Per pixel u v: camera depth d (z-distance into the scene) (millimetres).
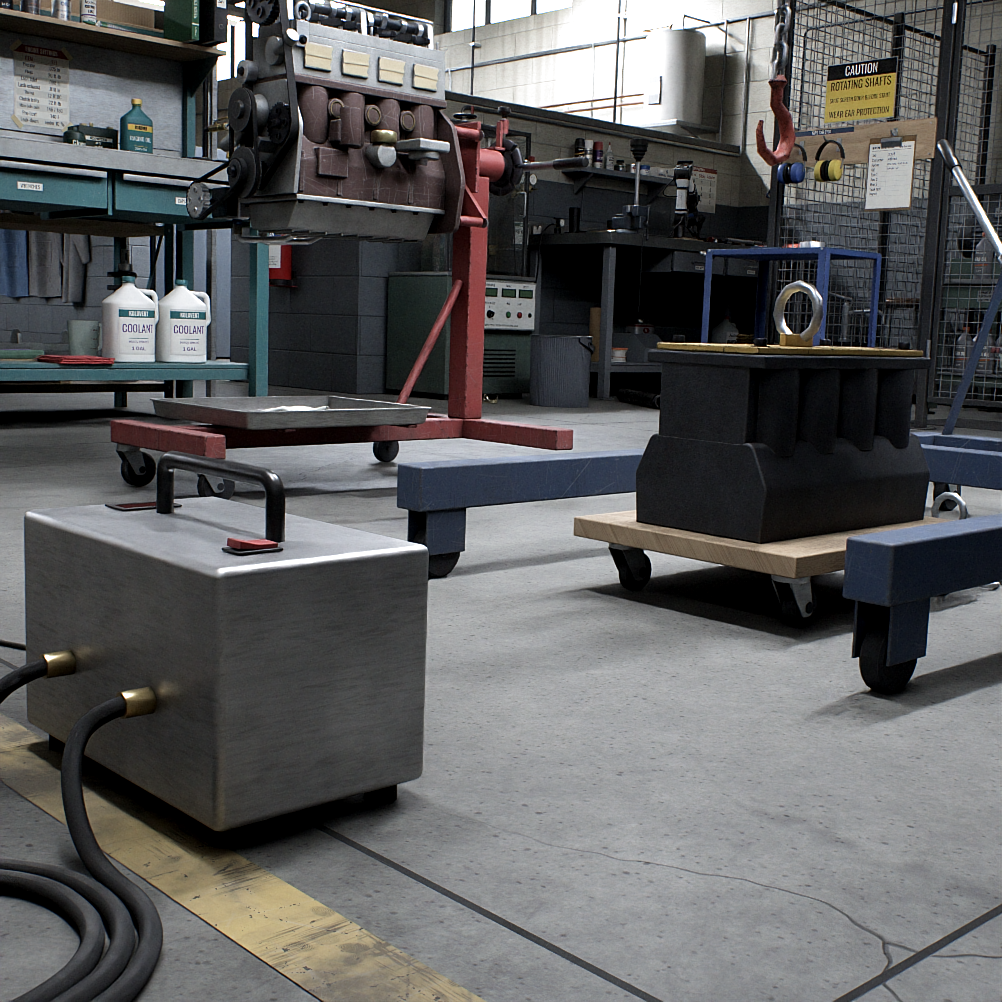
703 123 8997
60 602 1135
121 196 4234
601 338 7165
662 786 1162
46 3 4638
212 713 957
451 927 878
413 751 1086
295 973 807
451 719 1335
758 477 1781
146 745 1036
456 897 927
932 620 1882
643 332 7929
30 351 4488
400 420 3032
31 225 4745
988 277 6641
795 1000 798
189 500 1274
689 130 8825
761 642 1712
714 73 8902
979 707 1446
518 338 6894
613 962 838
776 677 1542
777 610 1912
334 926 871
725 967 836
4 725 1263
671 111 8684
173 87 4938
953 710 1431
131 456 2973
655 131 8184
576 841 1032
